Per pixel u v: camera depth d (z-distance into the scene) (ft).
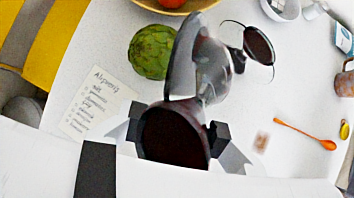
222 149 0.391
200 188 0.238
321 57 1.481
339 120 1.496
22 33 2.390
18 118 2.264
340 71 1.511
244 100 1.383
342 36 1.408
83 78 1.272
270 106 1.405
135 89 1.307
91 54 1.281
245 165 0.325
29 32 2.562
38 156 0.200
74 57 1.268
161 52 0.995
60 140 0.233
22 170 0.177
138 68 1.058
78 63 1.270
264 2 1.268
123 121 0.334
